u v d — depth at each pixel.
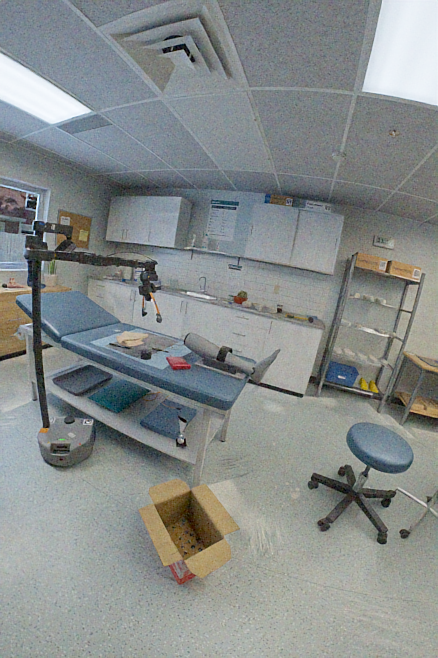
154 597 0.706
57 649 0.419
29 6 0.478
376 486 1.481
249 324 2.733
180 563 0.735
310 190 2.518
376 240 2.638
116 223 3.378
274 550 0.998
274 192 2.846
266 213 2.730
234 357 1.359
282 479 1.500
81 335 1.480
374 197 2.221
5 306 2.054
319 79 0.922
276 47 0.776
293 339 2.608
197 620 0.647
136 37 0.759
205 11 0.623
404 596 0.726
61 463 1.204
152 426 1.461
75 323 1.594
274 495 1.358
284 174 2.247
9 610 0.471
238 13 0.620
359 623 0.638
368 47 0.641
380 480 1.541
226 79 1.037
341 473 1.565
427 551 0.948
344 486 1.319
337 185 2.200
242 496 1.322
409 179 1.634
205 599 0.735
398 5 0.415
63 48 0.775
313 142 1.545
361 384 2.774
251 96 1.166
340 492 1.419
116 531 0.954
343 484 1.338
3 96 1.068
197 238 3.381
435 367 2.188
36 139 1.809
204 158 2.182
